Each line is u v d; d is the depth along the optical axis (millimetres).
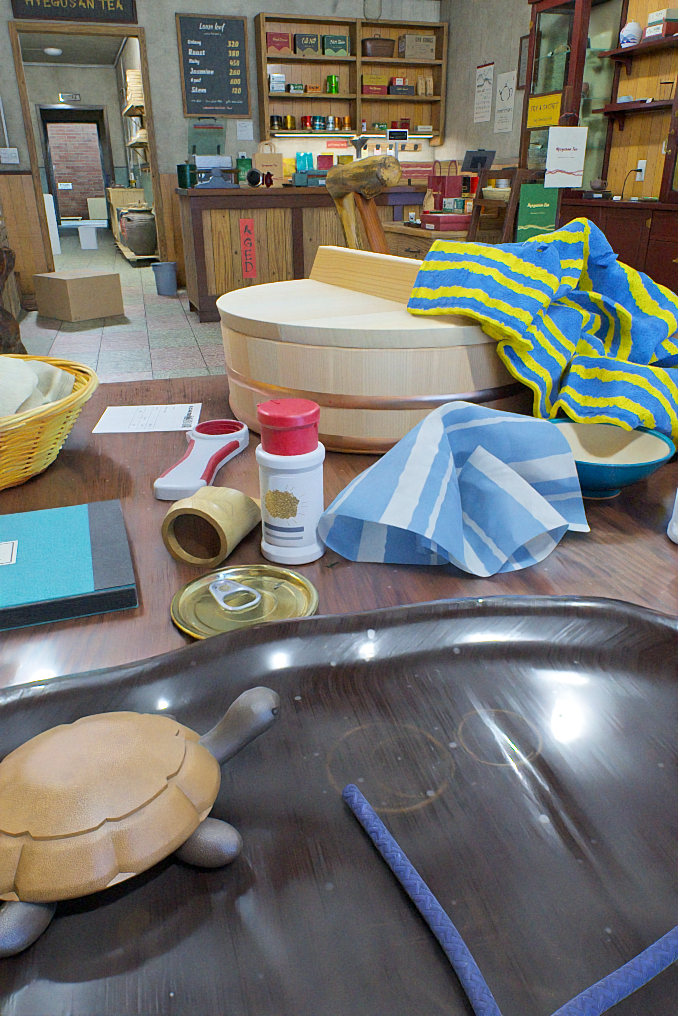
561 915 195
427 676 287
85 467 621
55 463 630
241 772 242
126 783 200
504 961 183
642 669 288
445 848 214
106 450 659
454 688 281
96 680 266
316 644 292
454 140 7115
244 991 177
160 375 4005
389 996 176
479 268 599
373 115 7200
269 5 6580
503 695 277
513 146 6194
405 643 298
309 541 460
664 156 4607
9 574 429
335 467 617
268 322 621
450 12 6863
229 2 6475
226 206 5145
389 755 249
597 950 186
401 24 6784
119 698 262
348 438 634
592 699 274
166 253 7080
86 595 407
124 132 12552
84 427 720
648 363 660
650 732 258
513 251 606
